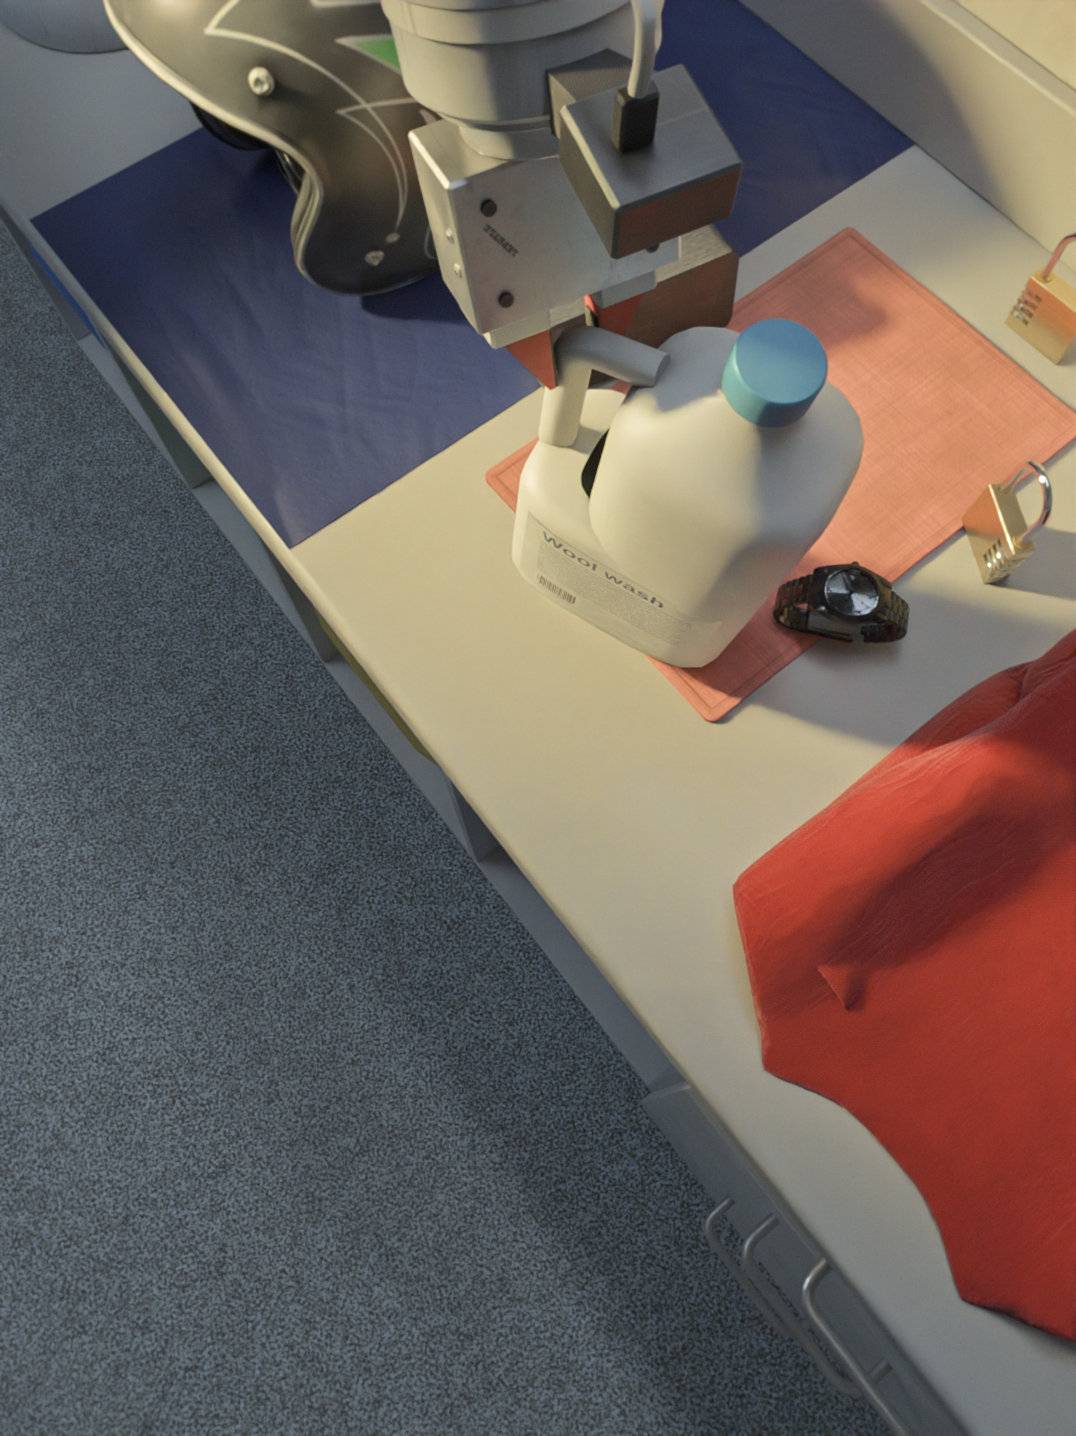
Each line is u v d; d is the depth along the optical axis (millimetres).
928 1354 553
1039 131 762
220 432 766
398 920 1536
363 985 1504
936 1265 568
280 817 1595
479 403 772
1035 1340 555
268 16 603
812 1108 597
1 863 1575
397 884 1555
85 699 1668
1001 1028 598
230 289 813
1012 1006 601
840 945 595
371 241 735
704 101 321
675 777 668
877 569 715
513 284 430
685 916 637
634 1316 1351
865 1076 593
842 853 599
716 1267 1370
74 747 1639
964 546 725
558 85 339
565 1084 1453
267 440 763
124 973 1515
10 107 887
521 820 659
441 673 696
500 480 744
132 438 1844
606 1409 1315
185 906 1548
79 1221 1400
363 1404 1321
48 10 877
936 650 697
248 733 1644
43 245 835
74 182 856
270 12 602
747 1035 612
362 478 750
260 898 1551
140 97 889
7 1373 1338
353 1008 1493
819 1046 599
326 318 801
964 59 776
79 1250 1387
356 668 1281
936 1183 576
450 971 1509
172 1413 1320
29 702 1667
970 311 797
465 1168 1416
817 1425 1306
